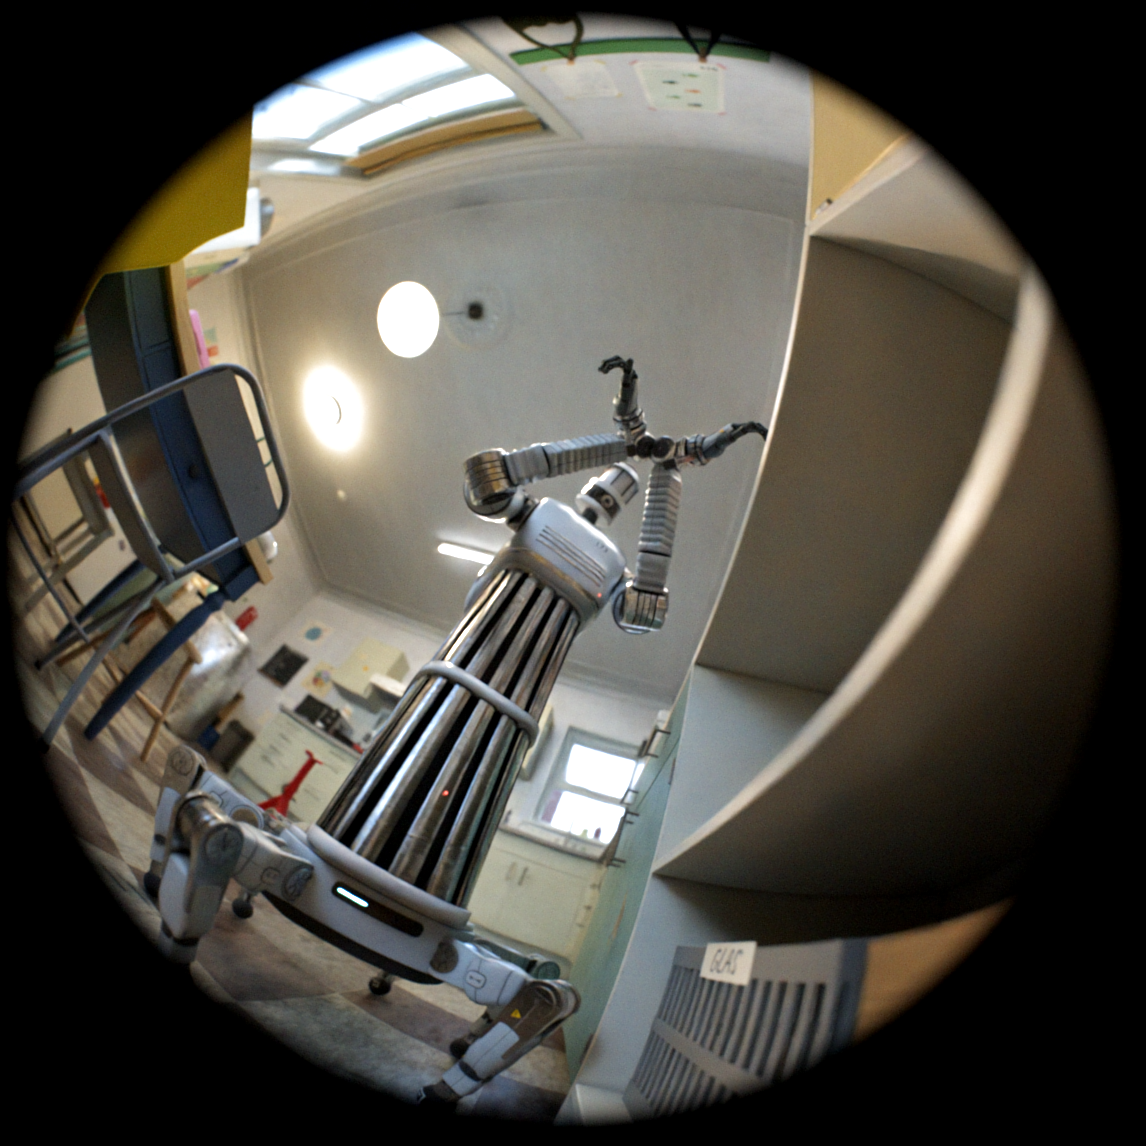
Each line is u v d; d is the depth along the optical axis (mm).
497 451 713
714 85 576
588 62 542
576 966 730
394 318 1713
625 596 766
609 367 661
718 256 1564
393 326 1737
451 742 543
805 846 269
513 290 2023
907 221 151
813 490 490
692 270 1661
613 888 754
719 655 736
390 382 2681
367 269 2127
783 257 1438
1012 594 90
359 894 314
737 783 561
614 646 3595
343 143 1079
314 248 2071
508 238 1814
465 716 591
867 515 475
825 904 370
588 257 1782
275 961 317
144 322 416
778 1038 97
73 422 1146
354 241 1994
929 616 113
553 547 895
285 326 2599
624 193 1483
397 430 2939
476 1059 182
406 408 2785
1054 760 113
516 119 1037
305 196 1396
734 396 2015
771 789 218
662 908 407
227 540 843
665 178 1363
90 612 723
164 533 907
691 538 2675
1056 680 93
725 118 792
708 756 605
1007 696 112
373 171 1364
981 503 85
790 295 1553
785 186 1171
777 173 1126
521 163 1457
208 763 2007
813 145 216
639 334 1985
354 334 2496
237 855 214
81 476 602
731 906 398
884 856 253
